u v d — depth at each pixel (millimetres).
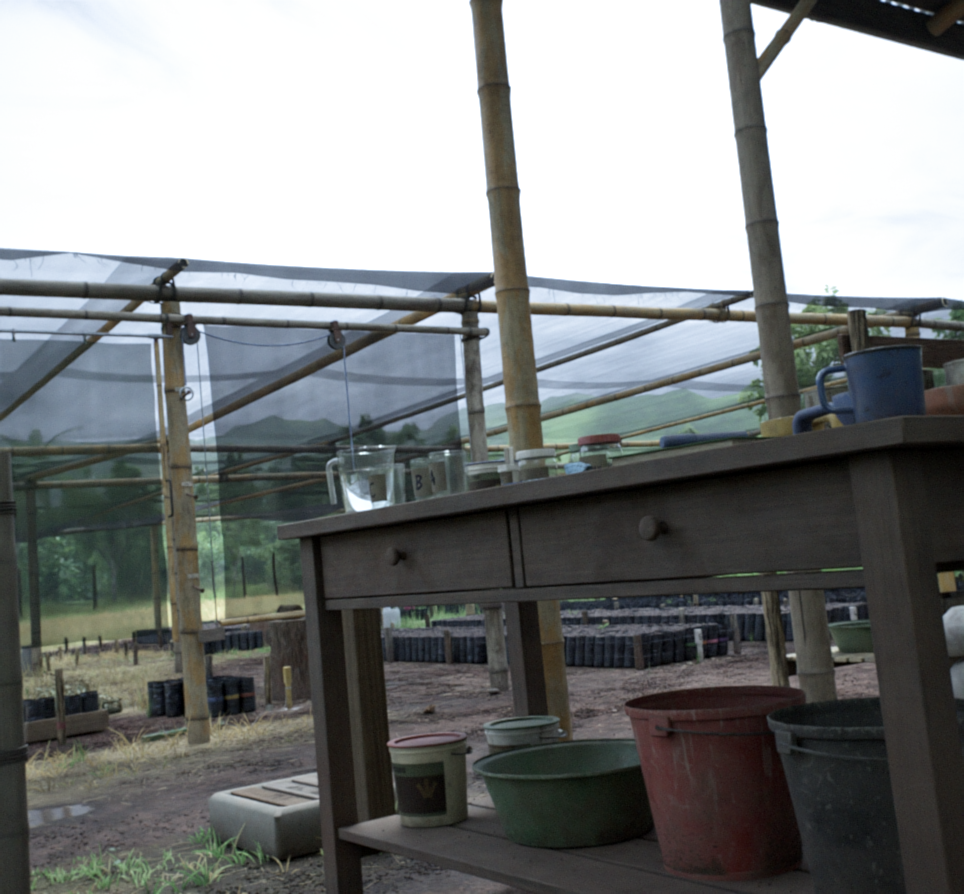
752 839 1748
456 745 2308
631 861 1904
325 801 2378
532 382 3041
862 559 1339
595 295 7042
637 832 2044
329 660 2395
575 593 1768
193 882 2875
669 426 13671
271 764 4570
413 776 2286
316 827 3064
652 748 1805
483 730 4947
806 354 10060
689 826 1771
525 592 1866
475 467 2633
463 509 1921
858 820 1489
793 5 4608
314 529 2338
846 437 1319
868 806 1481
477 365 6522
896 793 1311
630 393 11013
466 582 1994
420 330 6297
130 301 5987
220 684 6426
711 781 1750
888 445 1277
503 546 1909
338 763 2376
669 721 1762
